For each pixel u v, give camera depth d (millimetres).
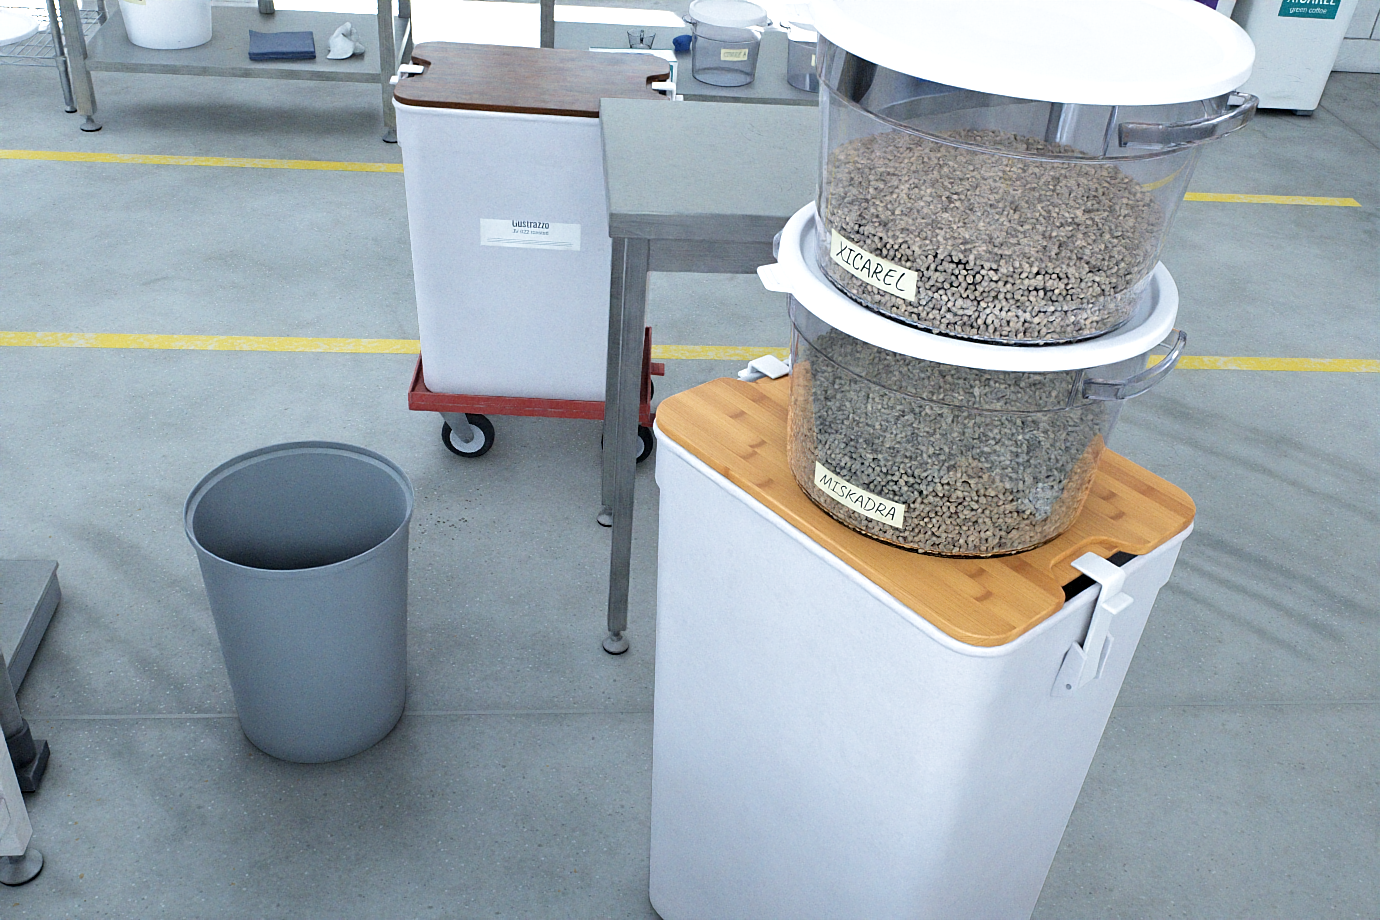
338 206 3496
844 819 1349
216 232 3317
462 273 2342
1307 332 3325
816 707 1318
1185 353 3184
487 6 5045
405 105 2161
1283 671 2268
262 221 3388
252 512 1945
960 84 941
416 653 2143
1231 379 3096
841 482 1195
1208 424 2921
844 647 1249
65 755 1915
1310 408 3013
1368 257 3737
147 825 1826
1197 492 2698
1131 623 1325
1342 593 2459
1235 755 2095
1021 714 1244
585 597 2287
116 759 1917
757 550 1294
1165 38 1067
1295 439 2897
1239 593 2436
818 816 1383
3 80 4046
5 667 1766
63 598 2185
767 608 1322
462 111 2163
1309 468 2805
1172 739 2114
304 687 1839
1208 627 2349
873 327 1071
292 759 1931
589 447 2663
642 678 2135
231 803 1868
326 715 1882
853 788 1318
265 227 3361
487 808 1895
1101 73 978
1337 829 1985
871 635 1205
